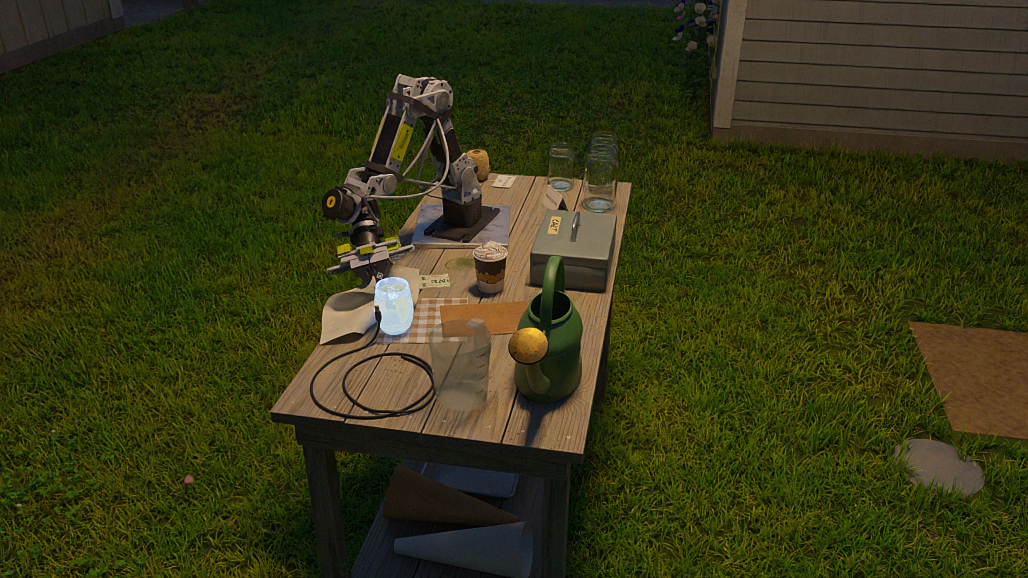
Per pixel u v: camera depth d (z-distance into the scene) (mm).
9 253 3711
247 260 3640
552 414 1540
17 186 4335
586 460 2566
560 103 5714
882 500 2421
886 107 4737
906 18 4500
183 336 3128
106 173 4565
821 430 2567
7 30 6364
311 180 4445
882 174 4591
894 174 4621
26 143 4977
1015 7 4386
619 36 7398
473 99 5753
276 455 2580
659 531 2311
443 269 2028
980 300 3391
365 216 1915
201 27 7703
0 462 2529
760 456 2585
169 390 2835
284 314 3306
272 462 2553
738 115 4917
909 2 4457
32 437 2628
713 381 2927
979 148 4751
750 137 4908
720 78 4824
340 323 1789
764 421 2732
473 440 1478
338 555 1769
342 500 2413
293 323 3226
